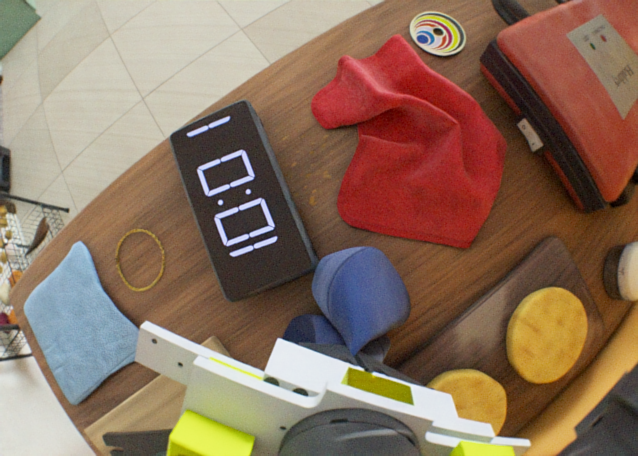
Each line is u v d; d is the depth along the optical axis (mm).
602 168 252
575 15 265
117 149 1318
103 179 1310
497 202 345
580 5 266
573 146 274
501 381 313
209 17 1348
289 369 153
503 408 290
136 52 1358
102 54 1376
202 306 354
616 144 251
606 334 321
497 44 285
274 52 1311
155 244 363
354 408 132
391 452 112
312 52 371
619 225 331
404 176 348
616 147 250
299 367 158
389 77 357
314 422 129
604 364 303
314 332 326
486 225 344
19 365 878
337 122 354
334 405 133
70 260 354
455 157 320
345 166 358
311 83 368
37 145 1359
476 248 342
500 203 345
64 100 1368
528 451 287
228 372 138
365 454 108
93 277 353
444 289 341
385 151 337
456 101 336
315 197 357
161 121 1314
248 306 351
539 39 264
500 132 351
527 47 264
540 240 338
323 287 271
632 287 267
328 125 357
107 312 350
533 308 297
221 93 1308
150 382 337
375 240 349
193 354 157
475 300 338
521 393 310
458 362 318
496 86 330
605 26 260
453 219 338
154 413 332
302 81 369
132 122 1324
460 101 336
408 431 130
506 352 315
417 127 350
